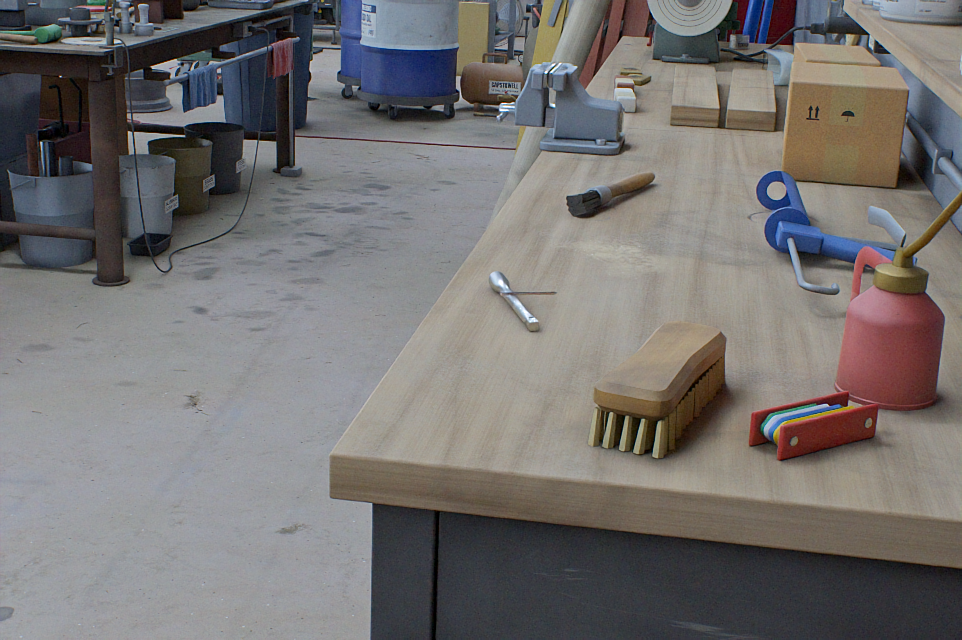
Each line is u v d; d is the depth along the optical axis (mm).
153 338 4033
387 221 5542
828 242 1555
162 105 7920
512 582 1027
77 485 3047
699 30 3218
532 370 1188
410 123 7840
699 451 1029
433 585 1036
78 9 4446
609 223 1728
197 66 9222
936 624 978
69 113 5854
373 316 4319
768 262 1572
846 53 2657
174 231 5255
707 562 994
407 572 1034
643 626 1019
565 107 2205
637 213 1788
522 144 4224
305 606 2577
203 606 2563
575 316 1344
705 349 1106
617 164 2105
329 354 3956
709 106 2468
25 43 4234
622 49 3659
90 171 4696
